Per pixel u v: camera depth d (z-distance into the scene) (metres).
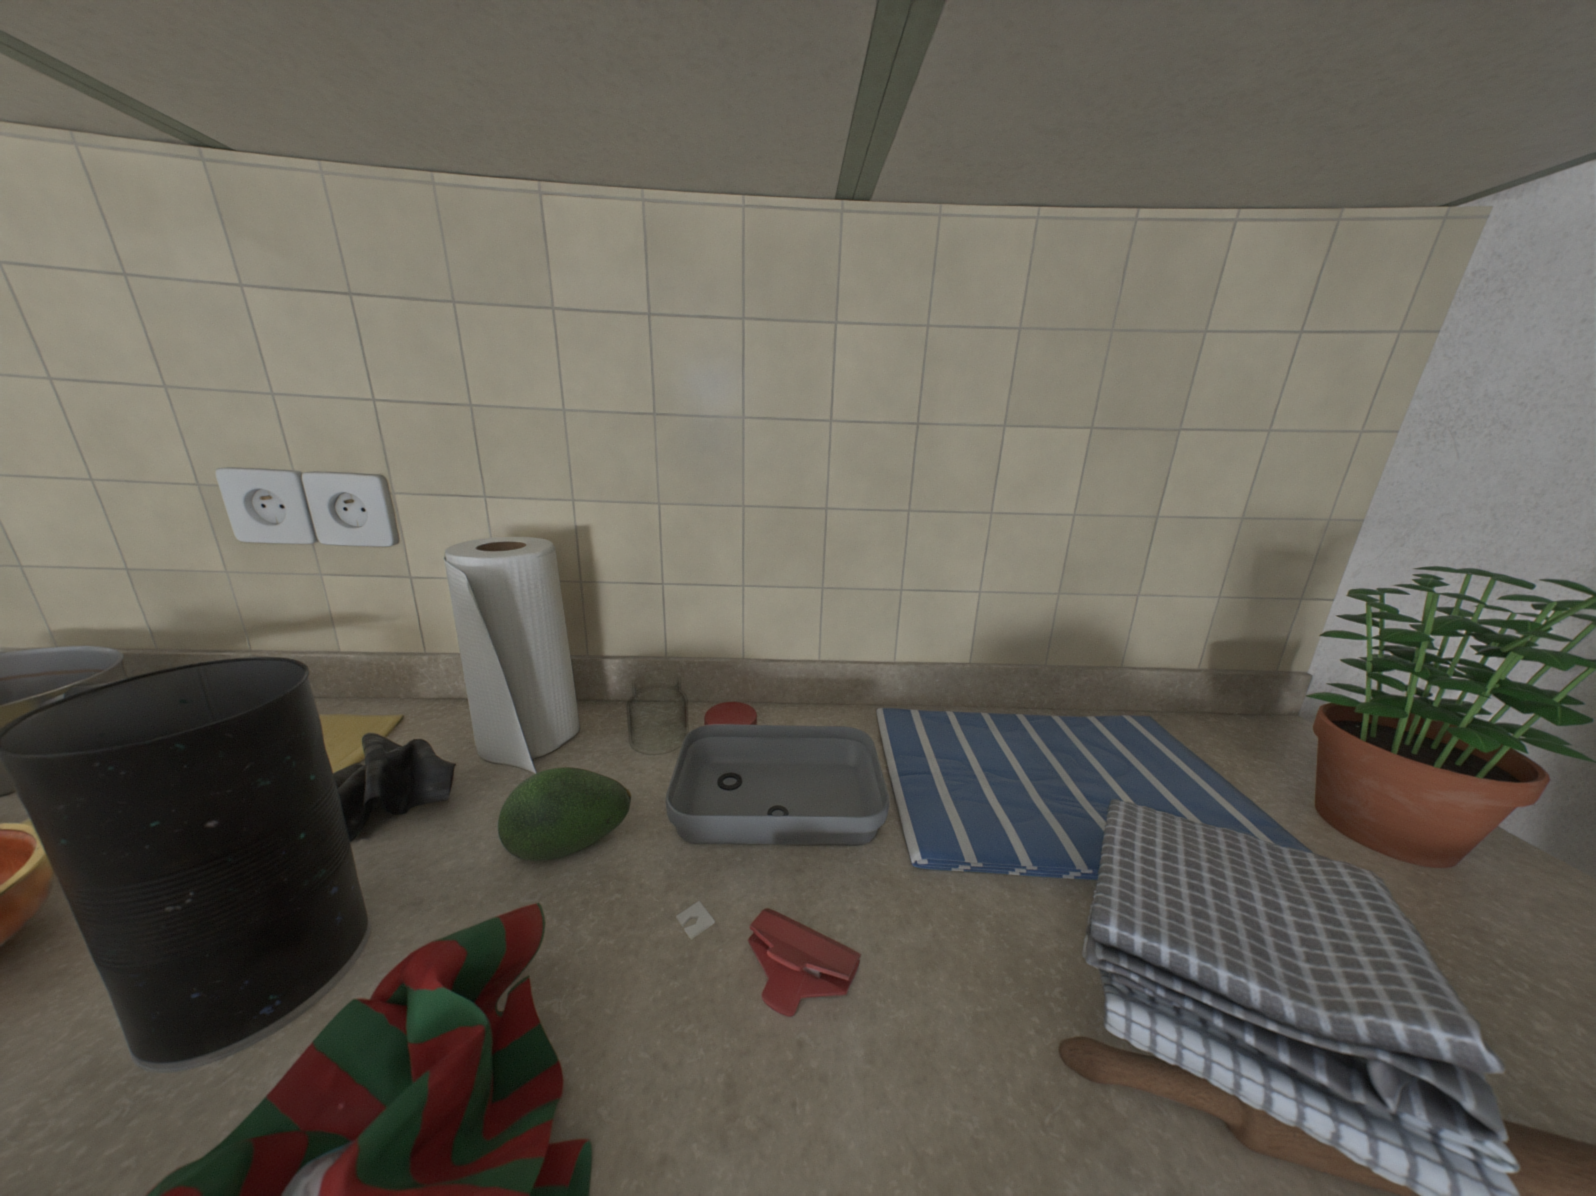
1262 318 0.584
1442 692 0.478
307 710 0.323
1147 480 0.631
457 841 0.462
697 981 0.355
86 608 0.645
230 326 0.562
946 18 0.305
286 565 0.635
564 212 0.537
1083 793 0.536
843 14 0.304
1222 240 0.561
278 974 0.321
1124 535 0.650
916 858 0.443
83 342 0.565
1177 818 0.407
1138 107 0.385
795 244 0.550
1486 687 0.436
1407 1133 0.251
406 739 0.599
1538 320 0.602
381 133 0.463
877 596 0.665
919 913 0.408
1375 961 0.279
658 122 0.416
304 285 0.552
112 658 0.602
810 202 0.540
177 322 0.560
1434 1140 0.249
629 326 0.568
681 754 0.522
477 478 0.611
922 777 0.548
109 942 0.284
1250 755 0.629
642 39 0.330
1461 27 0.323
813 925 0.395
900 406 0.599
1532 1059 0.346
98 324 0.560
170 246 0.541
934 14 0.303
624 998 0.344
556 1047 0.318
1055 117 0.396
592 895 0.414
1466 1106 0.234
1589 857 0.816
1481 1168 0.243
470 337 0.568
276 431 0.592
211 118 0.467
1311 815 0.537
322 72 0.387
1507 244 0.580
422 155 0.496
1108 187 0.506
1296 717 0.718
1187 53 0.333
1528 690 0.442
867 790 0.518
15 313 0.557
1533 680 0.452
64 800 0.259
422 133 0.457
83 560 0.629
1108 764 0.584
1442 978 0.267
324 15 0.333
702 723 0.646
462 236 0.542
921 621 0.677
